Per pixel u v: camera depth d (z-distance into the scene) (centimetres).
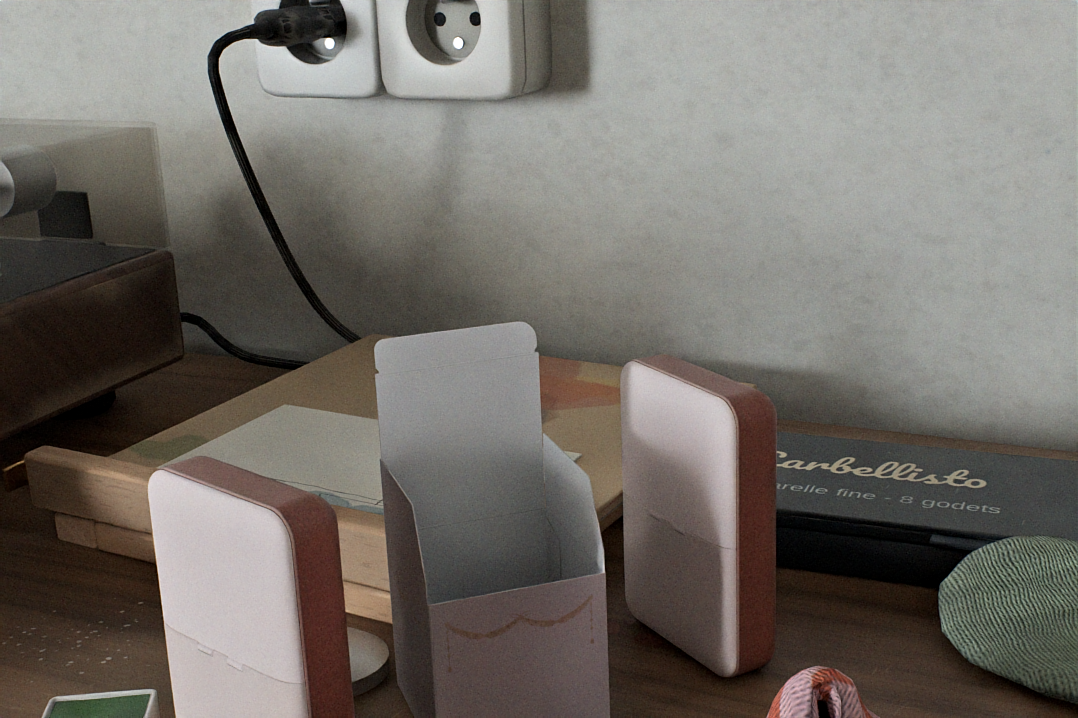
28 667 47.4
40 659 47.7
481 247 74.2
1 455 66.8
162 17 78.8
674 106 67.5
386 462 43.0
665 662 45.9
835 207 65.6
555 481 43.7
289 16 67.0
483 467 44.0
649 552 46.3
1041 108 60.6
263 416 63.4
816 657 45.8
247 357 77.1
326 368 69.6
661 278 70.3
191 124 80.0
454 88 67.7
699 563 43.9
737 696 43.8
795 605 49.3
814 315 67.5
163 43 79.3
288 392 66.5
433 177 74.3
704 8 65.6
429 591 44.6
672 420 43.9
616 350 72.5
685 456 43.6
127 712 42.5
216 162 80.0
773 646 44.6
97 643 48.8
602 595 40.7
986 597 46.3
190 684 39.4
